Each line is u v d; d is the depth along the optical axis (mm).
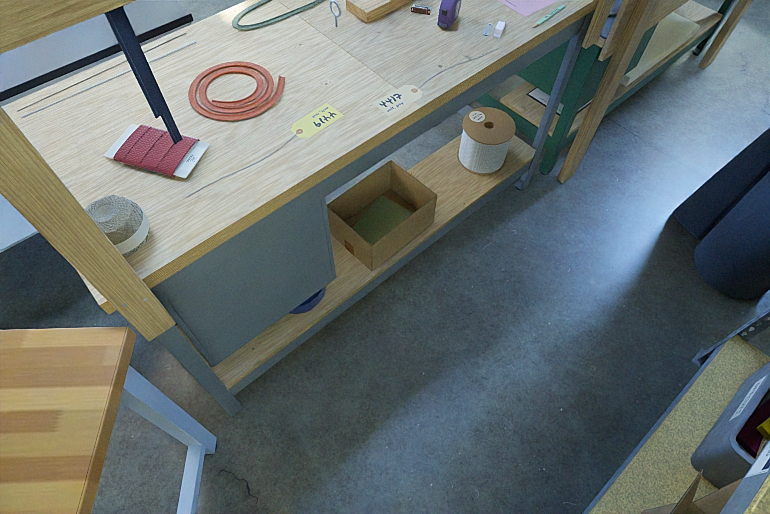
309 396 1701
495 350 1797
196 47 1287
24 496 783
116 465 1577
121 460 1585
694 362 1775
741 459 1204
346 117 1149
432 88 1207
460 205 1868
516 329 1843
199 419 1657
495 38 1319
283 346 1567
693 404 1502
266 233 1121
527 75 2061
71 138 1106
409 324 1850
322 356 1780
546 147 2145
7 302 1886
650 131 2417
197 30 1327
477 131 1841
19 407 858
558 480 1564
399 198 1878
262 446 1612
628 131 2415
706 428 1464
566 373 1753
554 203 2169
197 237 963
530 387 1725
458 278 1960
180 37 1310
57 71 1437
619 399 1704
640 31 1633
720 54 2751
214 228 975
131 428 1639
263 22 1340
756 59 2729
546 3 1409
